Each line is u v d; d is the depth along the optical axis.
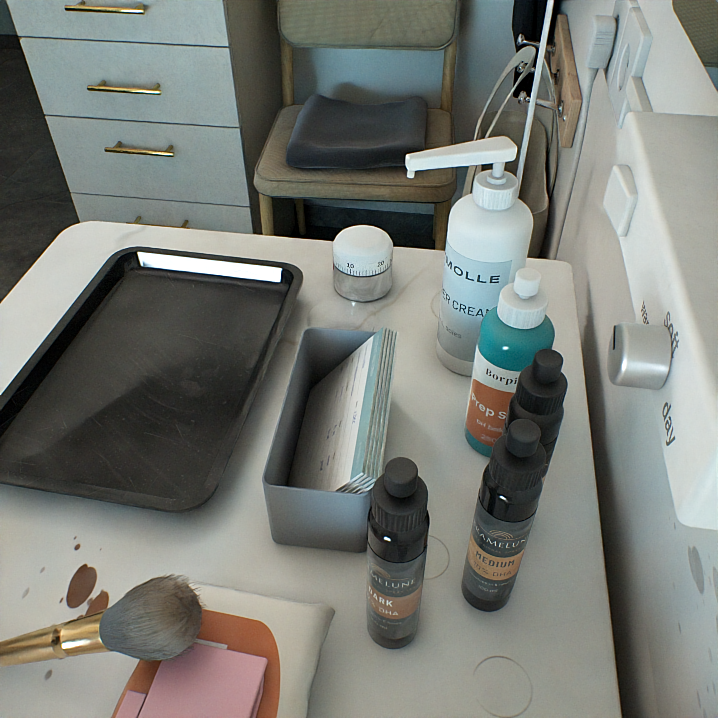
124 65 1.500
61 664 0.449
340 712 0.426
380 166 1.487
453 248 0.559
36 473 0.558
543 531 0.518
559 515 0.528
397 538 0.364
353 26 1.611
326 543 0.499
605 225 0.707
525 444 0.360
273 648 0.408
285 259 0.776
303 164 1.475
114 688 0.437
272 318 0.697
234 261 0.731
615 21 0.705
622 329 0.241
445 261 0.583
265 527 0.522
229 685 0.384
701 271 0.244
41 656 0.412
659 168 0.299
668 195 0.282
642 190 0.295
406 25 1.601
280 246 0.794
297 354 0.552
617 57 0.693
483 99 1.841
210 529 0.521
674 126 0.328
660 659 0.422
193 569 0.497
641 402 0.518
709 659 0.353
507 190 0.522
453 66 1.682
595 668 0.444
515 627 0.464
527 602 0.477
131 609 0.377
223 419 0.598
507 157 0.508
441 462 0.566
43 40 1.490
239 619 0.420
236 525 0.524
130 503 0.510
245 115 1.586
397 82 1.847
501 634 0.461
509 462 0.372
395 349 0.537
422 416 0.603
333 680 0.440
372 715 0.424
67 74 1.536
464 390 0.625
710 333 0.220
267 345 0.634
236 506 0.536
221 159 1.620
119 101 1.560
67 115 1.606
